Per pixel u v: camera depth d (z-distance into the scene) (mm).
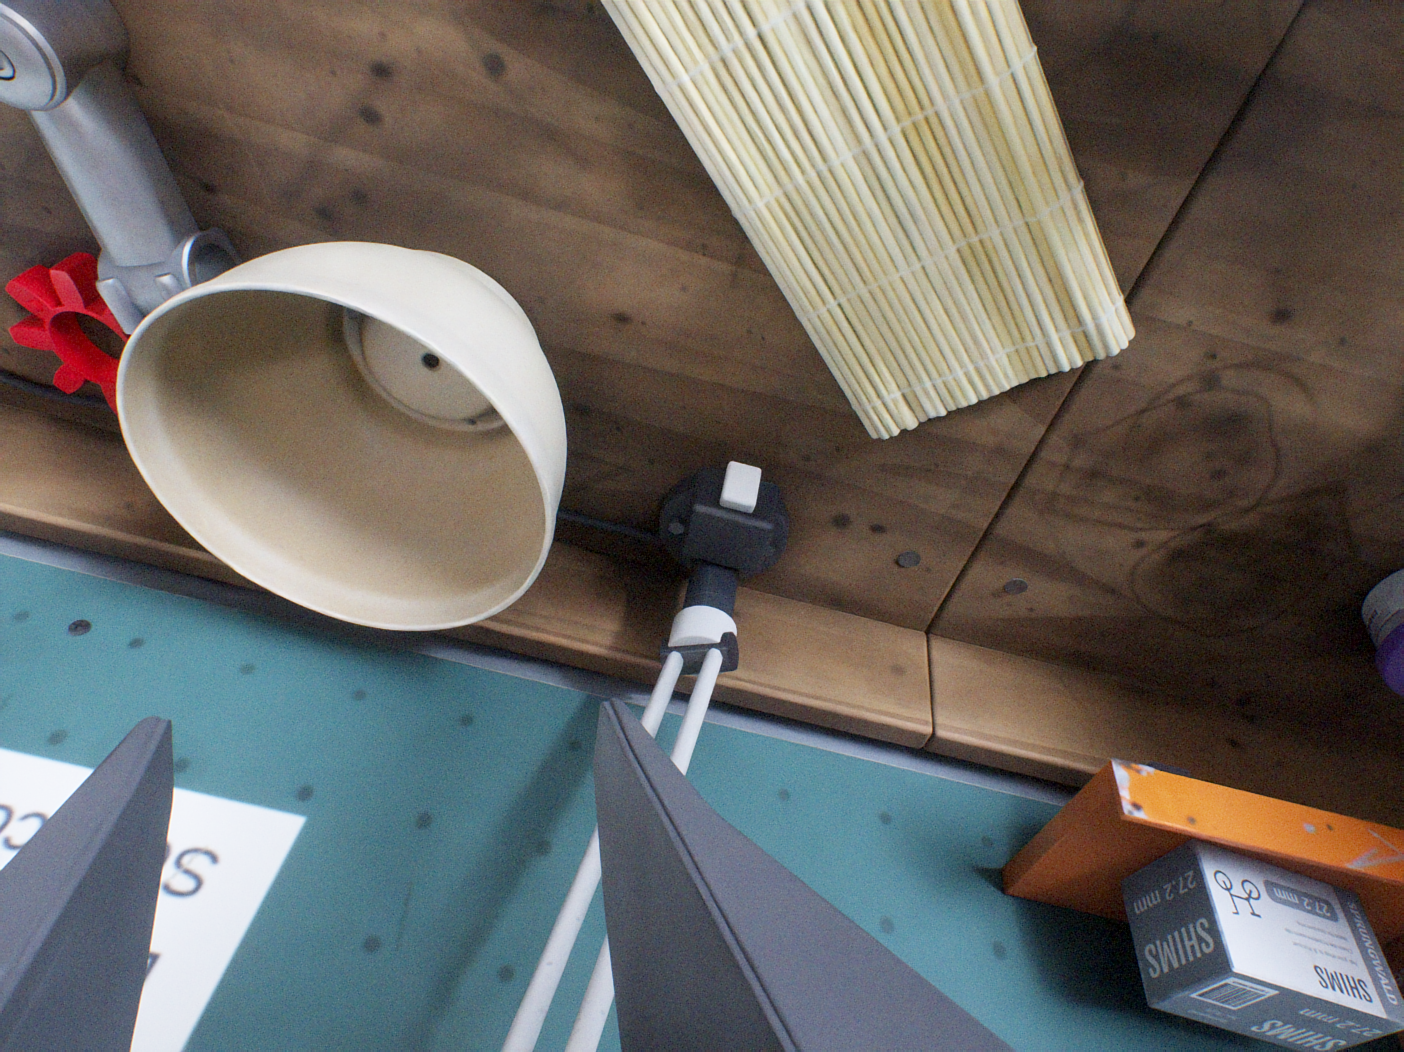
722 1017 80
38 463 431
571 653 427
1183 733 473
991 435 394
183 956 297
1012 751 438
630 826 105
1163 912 336
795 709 435
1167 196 315
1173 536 420
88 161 316
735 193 324
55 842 78
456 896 332
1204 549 423
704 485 393
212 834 328
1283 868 342
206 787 340
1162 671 485
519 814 361
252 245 375
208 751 351
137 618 387
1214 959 307
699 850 91
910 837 395
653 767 105
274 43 318
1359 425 368
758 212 328
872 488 423
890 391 373
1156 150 305
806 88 298
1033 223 317
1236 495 399
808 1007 73
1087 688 482
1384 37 275
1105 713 471
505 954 321
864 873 377
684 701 451
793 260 339
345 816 344
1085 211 315
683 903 89
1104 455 394
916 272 337
